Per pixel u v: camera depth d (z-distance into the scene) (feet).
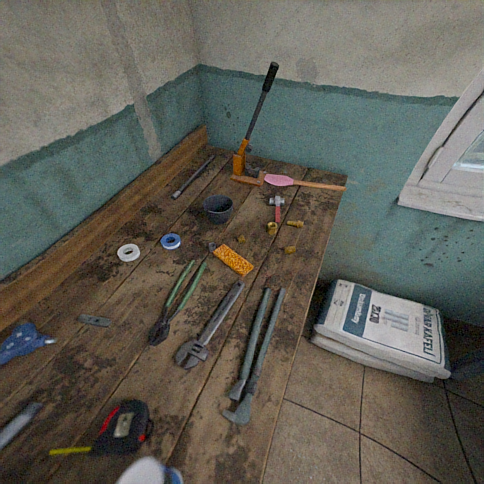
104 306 2.218
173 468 1.593
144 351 1.989
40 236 2.178
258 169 3.339
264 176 3.433
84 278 2.390
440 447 4.084
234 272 2.476
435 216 3.749
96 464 1.620
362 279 5.139
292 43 2.936
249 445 1.651
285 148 3.781
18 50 1.852
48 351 1.987
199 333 2.087
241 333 2.096
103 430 1.623
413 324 4.299
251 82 3.331
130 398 1.794
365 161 3.532
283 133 3.640
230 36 3.091
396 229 4.102
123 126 2.588
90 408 1.766
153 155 3.097
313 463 3.838
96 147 2.387
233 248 2.669
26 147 1.936
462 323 5.037
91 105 2.250
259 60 3.141
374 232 4.276
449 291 4.624
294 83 3.177
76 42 2.092
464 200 3.687
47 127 2.011
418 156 3.283
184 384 1.851
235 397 1.761
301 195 3.260
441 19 2.581
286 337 2.086
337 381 4.488
